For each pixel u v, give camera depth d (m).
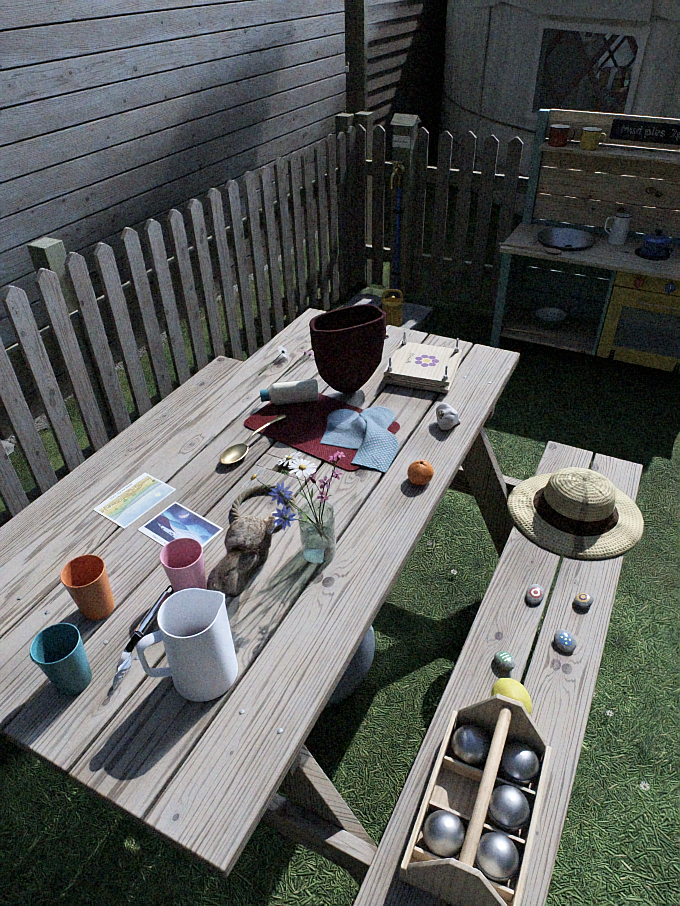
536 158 2.954
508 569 1.563
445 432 1.545
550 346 3.298
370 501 1.359
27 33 2.352
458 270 3.531
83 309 2.016
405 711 1.738
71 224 2.785
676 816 1.503
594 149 2.768
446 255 4.308
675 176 2.755
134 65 2.840
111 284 2.093
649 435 2.685
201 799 0.885
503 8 4.450
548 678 1.327
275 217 2.889
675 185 2.775
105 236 2.972
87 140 2.731
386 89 5.568
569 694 1.297
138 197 3.088
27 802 1.566
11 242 2.543
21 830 1.514
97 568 1.131
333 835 1.130
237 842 0.840
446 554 2.186
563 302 3.318
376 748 1.659
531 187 3.039
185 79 3.144
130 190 3.029
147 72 2.918
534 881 1.034
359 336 1.537
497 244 3.344
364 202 3.555
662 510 2.328
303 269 3.212
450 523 2.303
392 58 5.504
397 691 1.775
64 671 0.966
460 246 3.445
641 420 2.770
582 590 1.506
